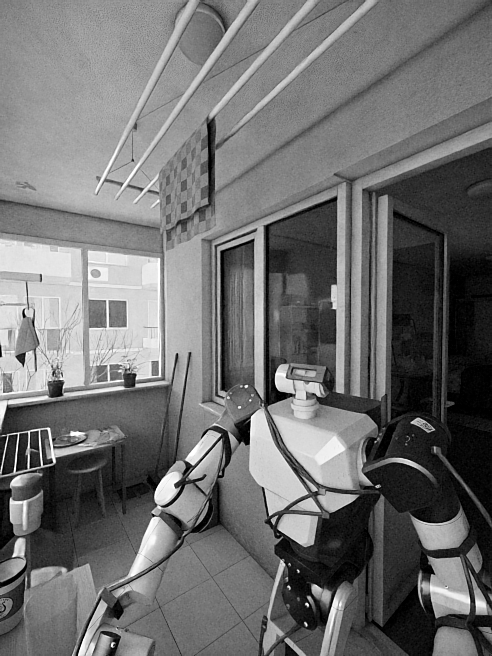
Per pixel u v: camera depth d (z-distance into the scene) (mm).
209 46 986
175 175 1170
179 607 1670
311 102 1356
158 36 1039
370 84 1253
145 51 1097
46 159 1832
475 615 500
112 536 2221
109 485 2896
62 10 951
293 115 1442
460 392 5250
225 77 1216
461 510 520
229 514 2245
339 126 1391
